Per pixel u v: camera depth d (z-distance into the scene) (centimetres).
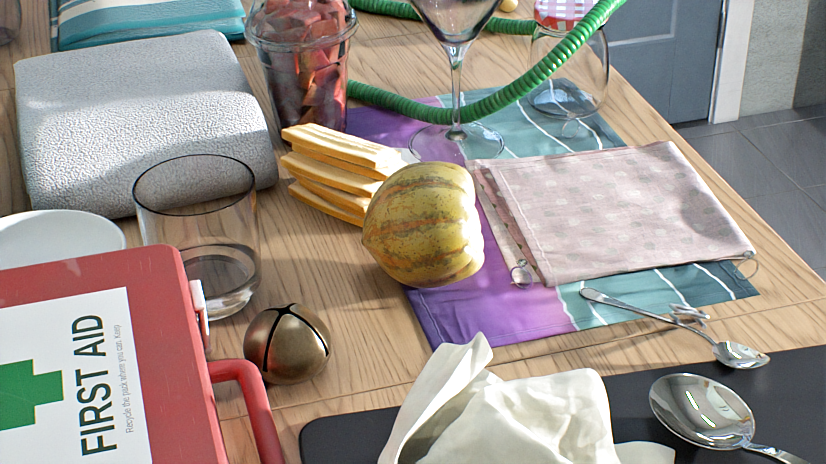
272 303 88.6
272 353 78.2
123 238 89.8
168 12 128.4
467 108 106.5
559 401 70.1
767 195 287.1
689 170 102.1
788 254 92.6
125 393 67.5
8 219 92.8
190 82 107.3
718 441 74.7
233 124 99.5
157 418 65.8
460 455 66.1
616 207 97.6
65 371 69.2
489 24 127.0
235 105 101.0
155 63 111.1
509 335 84.8
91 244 92.4
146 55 112.2
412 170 86.2
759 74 314.5
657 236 94.0
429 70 120.6
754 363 80.8
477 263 86.9
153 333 72.1
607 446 72.0
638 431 76.2
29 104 103.2
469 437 66.3
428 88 117.3
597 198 98.8
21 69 109.6
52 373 69.1
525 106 113.6
